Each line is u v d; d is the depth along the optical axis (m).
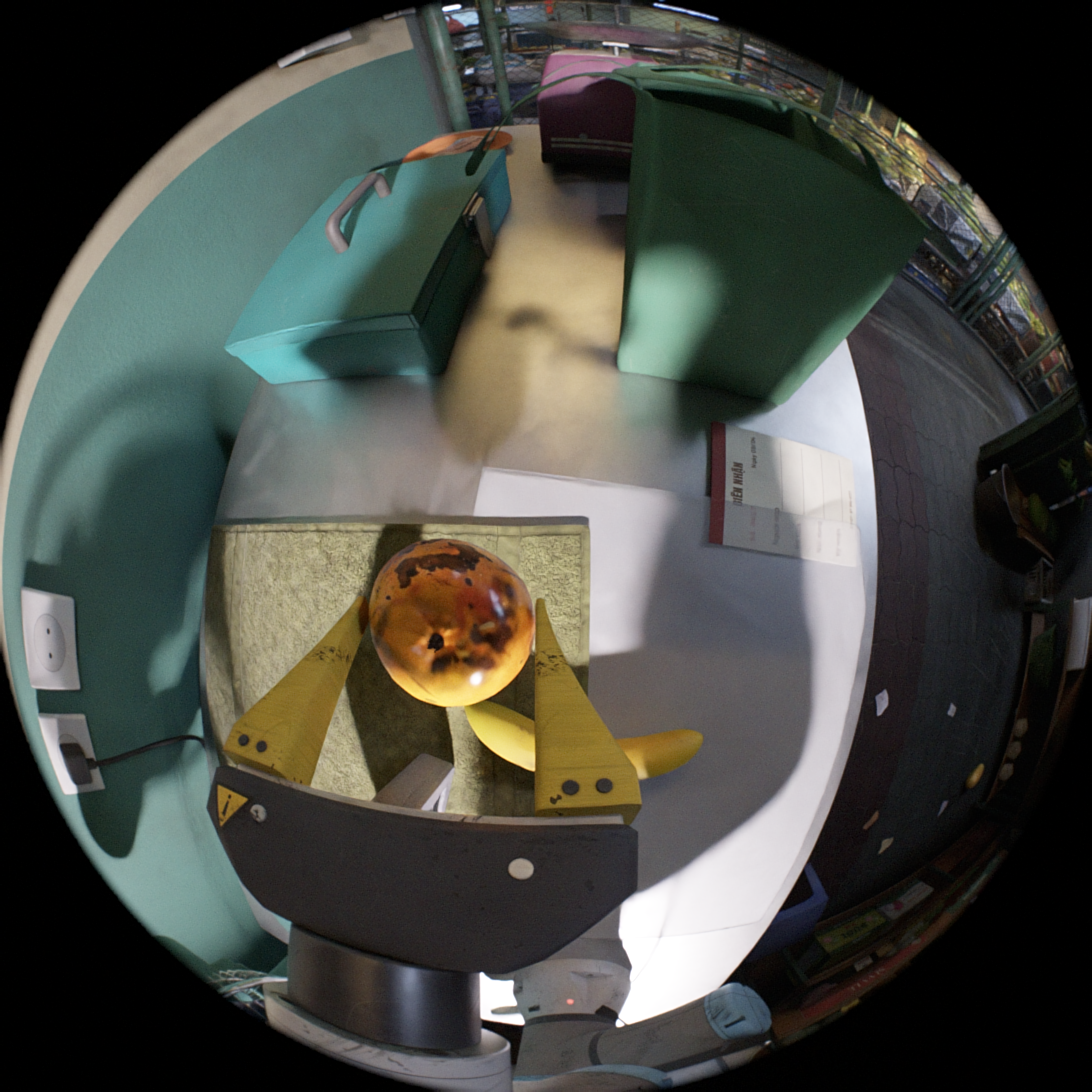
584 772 0.093
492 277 0.329
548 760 0.097
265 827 0.061
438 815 0.086
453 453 0.299
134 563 0.212
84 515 0.136
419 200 0.250
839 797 0.897
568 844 0.071
